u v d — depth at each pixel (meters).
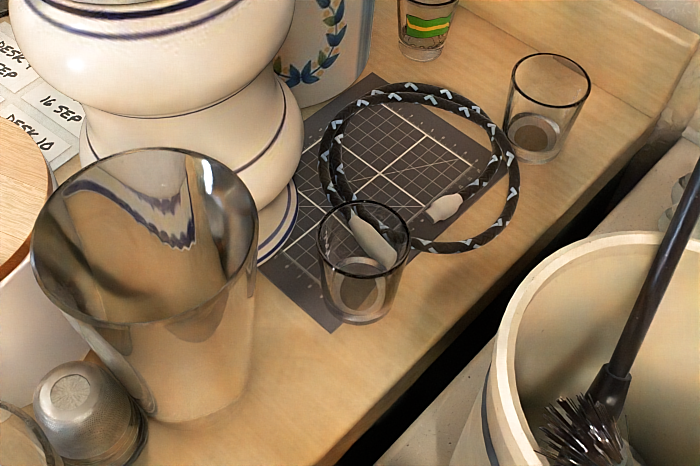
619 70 0.541
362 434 0.434
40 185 0.347
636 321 0.284
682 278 0.288
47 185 0.347
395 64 0.572
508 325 0.254
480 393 0.297
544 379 0.369
